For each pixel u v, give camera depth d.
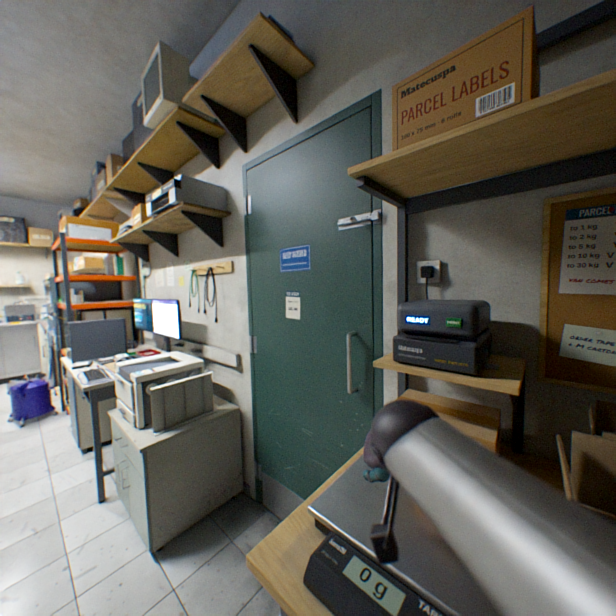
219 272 1.765
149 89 1.557
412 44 0.885
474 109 0.522
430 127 0.579
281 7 1.262
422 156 0.599
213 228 1.683
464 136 0.521
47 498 1.749
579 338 0.662
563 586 0.102
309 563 0.428
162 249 2.428
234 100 1.348
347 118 1.064
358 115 1.031
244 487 1.748
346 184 1.087
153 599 1.162
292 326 1.355
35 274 4.554
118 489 1.684
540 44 0.651
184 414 1.513
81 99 2.176
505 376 0.599
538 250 0.709
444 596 0.362
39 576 1.268
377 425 0.274
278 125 1.328
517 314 0.748
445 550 0.424
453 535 0.157
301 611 0.391
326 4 1.096
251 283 1.561
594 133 0.522
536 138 0.535
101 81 1.995
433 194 0.835
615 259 0.614
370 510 0.502
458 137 0.524
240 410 1.736
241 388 1.711
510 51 0.479
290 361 1.383
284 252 1.357
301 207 1.260
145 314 2.305
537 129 0.504
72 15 1.513
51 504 1.697
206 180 1.828
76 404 2.159
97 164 2.842
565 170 0.637
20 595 1.190
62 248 2.349
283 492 1.491
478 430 0.643
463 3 0.783
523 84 0.469
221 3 1.470
